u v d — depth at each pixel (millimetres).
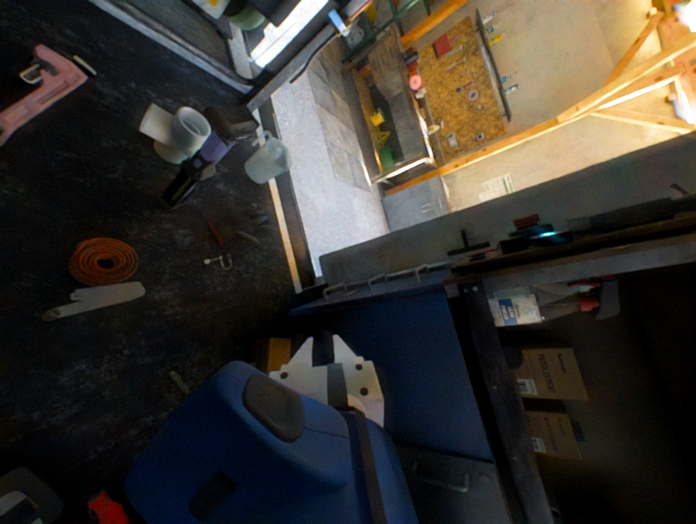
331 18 599
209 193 667
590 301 445
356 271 1150
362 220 2801
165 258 536
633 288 515
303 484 84
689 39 1733
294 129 2067
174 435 87
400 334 556
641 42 2258
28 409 342
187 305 549
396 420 579
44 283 383
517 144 2870
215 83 786
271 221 841
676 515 530
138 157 541
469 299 469
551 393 582
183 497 87
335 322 653
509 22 2906
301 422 98
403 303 546
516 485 451
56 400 364
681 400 466
